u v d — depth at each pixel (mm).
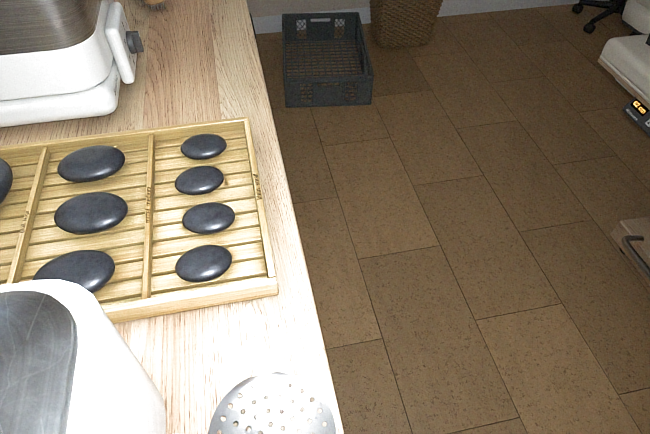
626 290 1554
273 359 443
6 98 603
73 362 262
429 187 1852
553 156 1978
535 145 2022
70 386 254
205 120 674
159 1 867
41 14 539
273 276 469
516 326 1465
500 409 1300
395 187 1850
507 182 1875
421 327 1459
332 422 400
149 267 482
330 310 1495
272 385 418
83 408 251
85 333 279
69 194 559
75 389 258
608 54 1403
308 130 2072
